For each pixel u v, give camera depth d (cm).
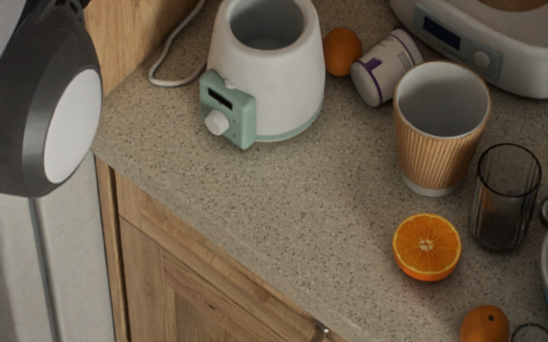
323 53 170.5
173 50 175.1
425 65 159.8
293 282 157.3
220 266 175.3
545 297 156.3
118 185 179.9
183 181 164.2
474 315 149.4
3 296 183.5
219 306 181.2
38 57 87.4
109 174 180.8
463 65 159.8
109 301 203.3
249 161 166.0
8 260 176.5
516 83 169.0
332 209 162.4
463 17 167.4
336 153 166.8
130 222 184.3
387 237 160.4
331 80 172.9
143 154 166.3
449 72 160.6
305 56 160.0
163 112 169.8
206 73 162.9
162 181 164.2
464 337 149.6
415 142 155.9
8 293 181.9
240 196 163.2
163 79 172.6
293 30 166.6
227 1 162.6
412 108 163.2
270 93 161.0
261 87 160.5
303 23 162.8
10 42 87.9
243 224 161.0
